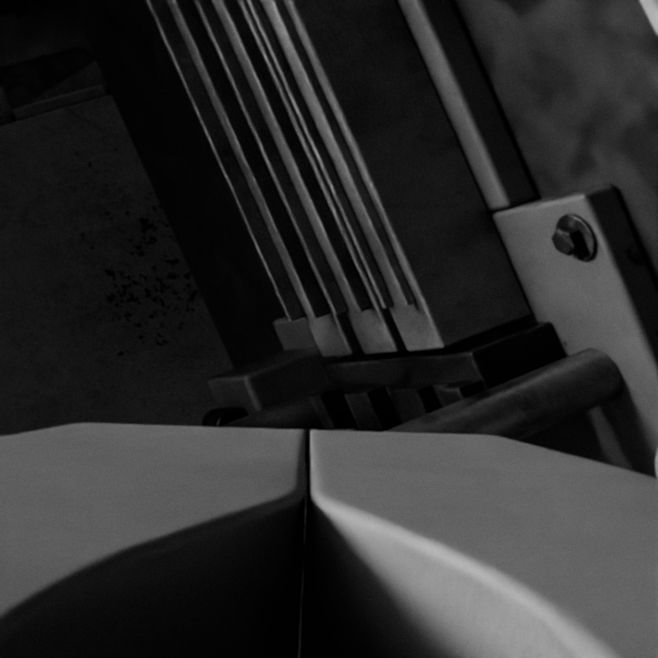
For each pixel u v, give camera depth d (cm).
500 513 7.2
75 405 166.7
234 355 107.4
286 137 73.1
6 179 165.2
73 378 166.8
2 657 5.2
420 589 6.6
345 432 9.8
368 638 7.1
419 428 65.0
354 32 69.6
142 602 6.3
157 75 98.8
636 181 65.4
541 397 67.0
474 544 6.5
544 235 69.3
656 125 62.9
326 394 81.1
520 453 9.1
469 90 70.3
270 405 88.6
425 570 6.5
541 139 69.5
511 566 6.1
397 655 6.9
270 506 7.3
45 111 170.2
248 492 7.6
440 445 9.4
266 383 88.6
